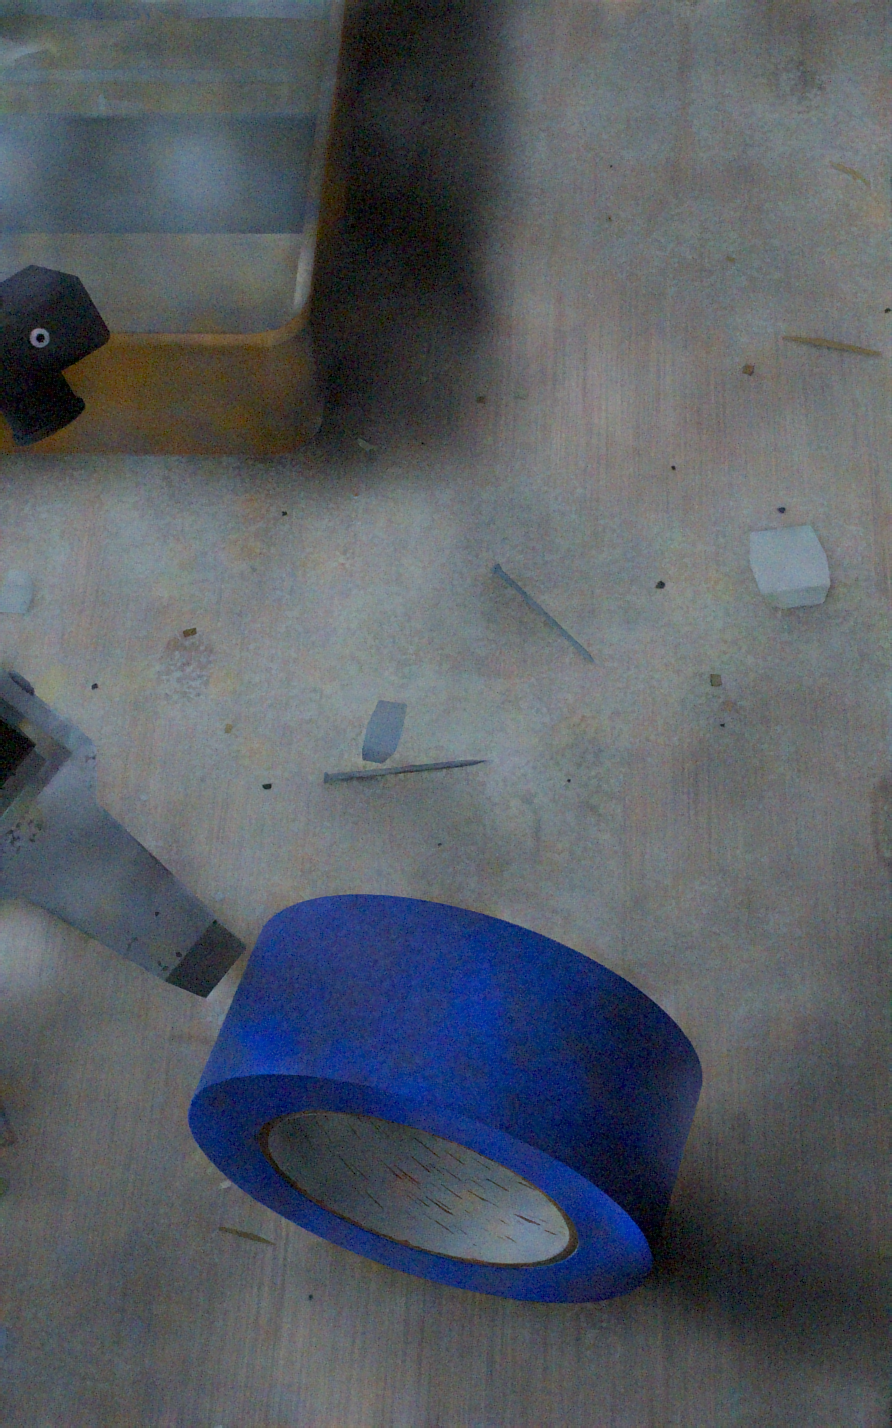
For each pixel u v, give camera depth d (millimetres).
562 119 837
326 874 659
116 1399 575
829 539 719
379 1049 497
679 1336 576
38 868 462
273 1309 586
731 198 809
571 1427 565
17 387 448
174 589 722
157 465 752
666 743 678
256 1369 577
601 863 656
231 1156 558
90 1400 575
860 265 786
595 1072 506
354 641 706
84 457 756
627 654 698
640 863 655
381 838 665
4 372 446
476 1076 493
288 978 522
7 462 756
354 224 811
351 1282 589
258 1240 595
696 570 715
